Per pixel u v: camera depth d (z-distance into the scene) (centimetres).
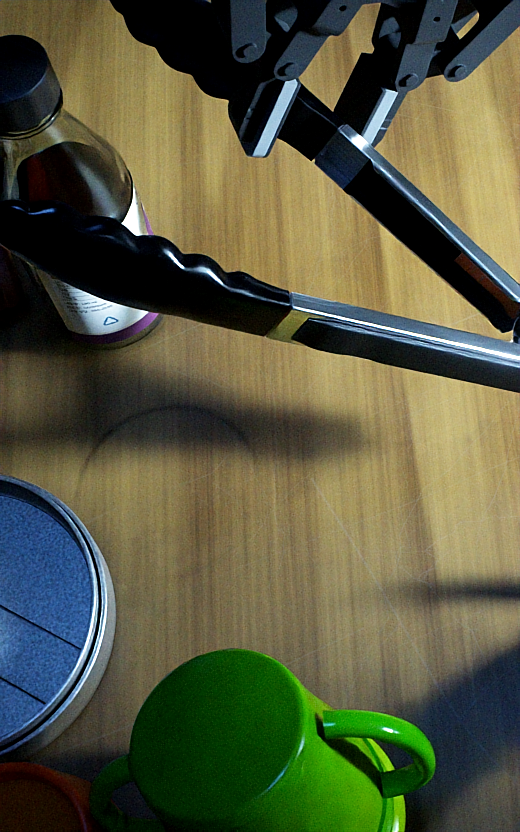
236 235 62.8
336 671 52.9
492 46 48.2
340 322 45.1
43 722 52.2
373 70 49.1
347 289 60.6
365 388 58.3
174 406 59.3
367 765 44.9
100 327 58.3
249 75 47.7
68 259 41.9
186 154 65.4
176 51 50.8
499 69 64.9
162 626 54.8
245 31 44.1
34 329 62.2
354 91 50.2
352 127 50.5
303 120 49.7
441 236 50.6
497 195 61.7
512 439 56.2
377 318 45.7
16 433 59.9
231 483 57.2
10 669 53.6
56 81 48.2
